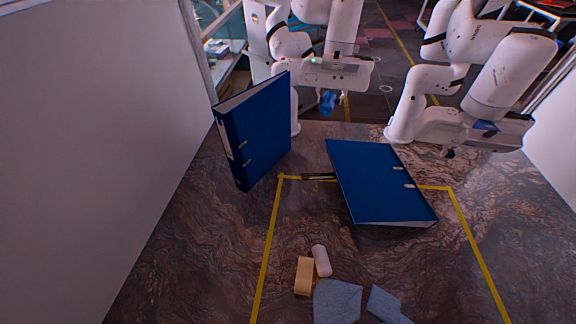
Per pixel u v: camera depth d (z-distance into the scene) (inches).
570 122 29.95
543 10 98.39
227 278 24.12
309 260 23.34
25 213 15.07
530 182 32.13
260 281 23.85
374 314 21.39
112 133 21.26
